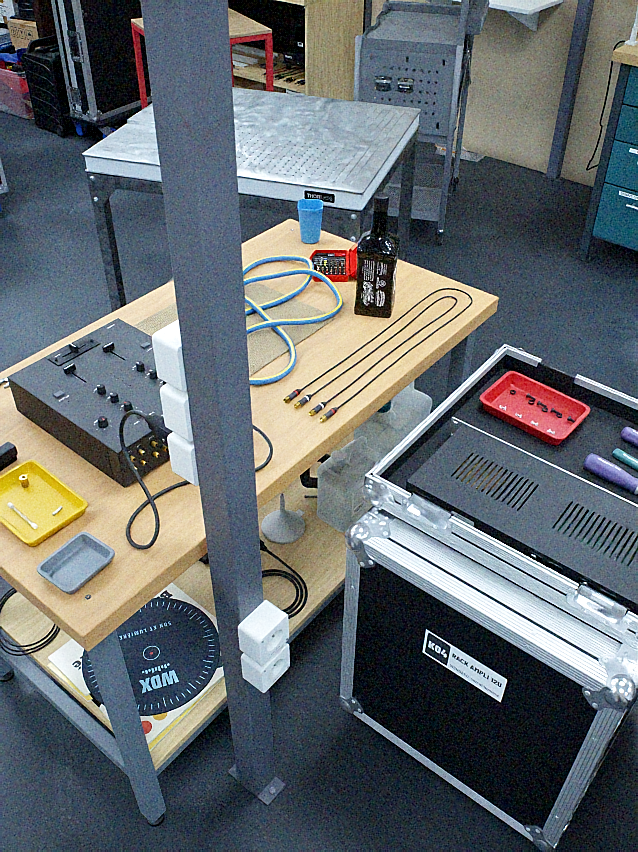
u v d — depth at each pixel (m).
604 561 1.255
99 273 3.426
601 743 1.221
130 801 1.688
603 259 3.565
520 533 1.297
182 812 1.672
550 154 4.171
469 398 1.625
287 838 1.633
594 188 3.355
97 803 1.683
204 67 0.751
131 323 1.743
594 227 3.445
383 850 1.616
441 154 4.475
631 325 3.147
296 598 1.832
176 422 1.075
